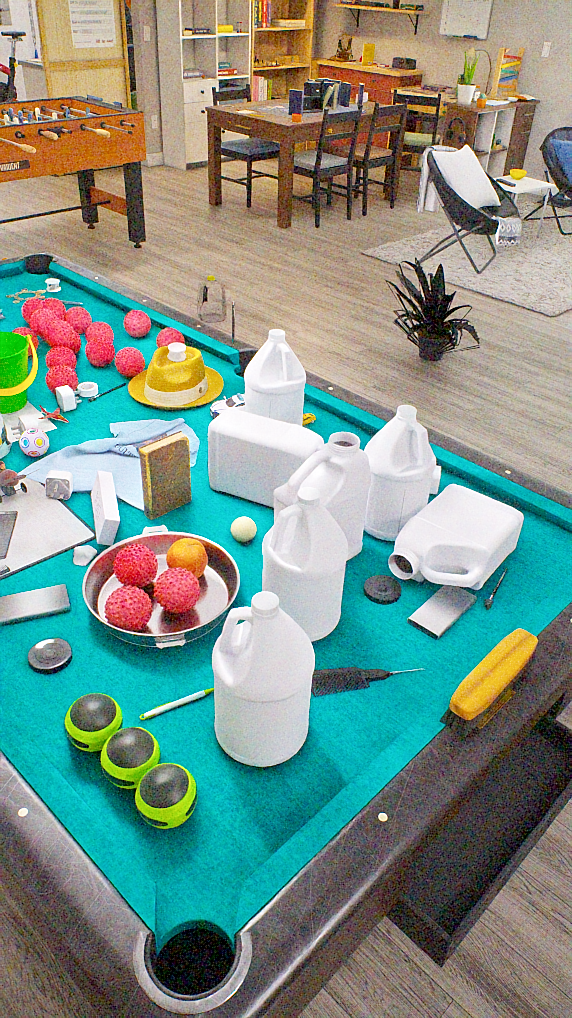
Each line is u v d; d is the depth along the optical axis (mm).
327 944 974
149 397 2141
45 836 1050
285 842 1100
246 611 1088
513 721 1254
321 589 1332
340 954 1106
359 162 6337
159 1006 886
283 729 1139
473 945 1713
